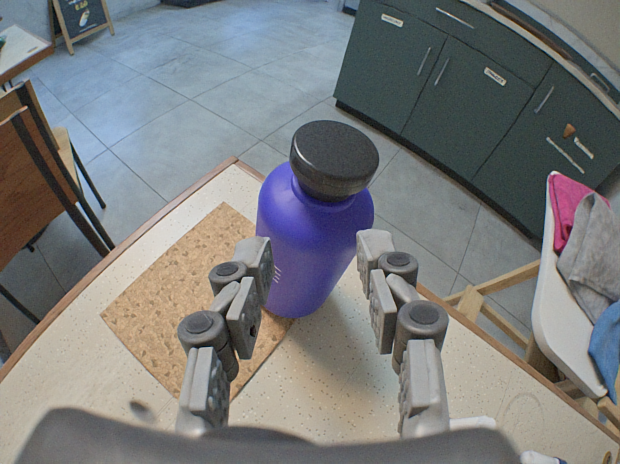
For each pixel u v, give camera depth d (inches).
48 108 54.52
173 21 89.78
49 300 33.01
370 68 53.34
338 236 5.43
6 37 19.20
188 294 9.04
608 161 32.45
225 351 2.82
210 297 9.13
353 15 119.83
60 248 37.57
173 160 50.66
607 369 8.91
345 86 59.66
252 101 63.87
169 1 100.45
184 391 2.09
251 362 8.28
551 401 8.65
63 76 63.06
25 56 16.94
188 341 2.60
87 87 60.53
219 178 11.92
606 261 11.03
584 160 36.17
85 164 47.00
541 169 43.67
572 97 31.73
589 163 35.67
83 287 8.46
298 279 6.47
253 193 11.78
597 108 29.25
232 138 56.00
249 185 11.97
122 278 8.96
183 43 78.24
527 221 52.03
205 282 9.36
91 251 38.61
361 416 7.97
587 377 9.49
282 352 8.73
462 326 10.13
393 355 2.88
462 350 9.60
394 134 63.63
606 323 10.06
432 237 51.20
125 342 7.78
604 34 28.15
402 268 3.38
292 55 81.03
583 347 10.45
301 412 7.82
